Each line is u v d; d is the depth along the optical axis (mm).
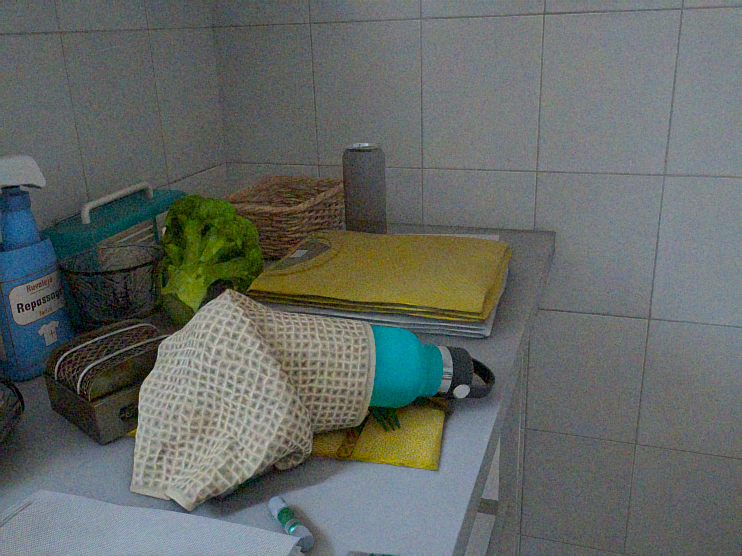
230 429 562
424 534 511
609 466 1339
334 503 547
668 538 1349
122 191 943
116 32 1062
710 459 1270
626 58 1101
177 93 1220
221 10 1290
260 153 1359
